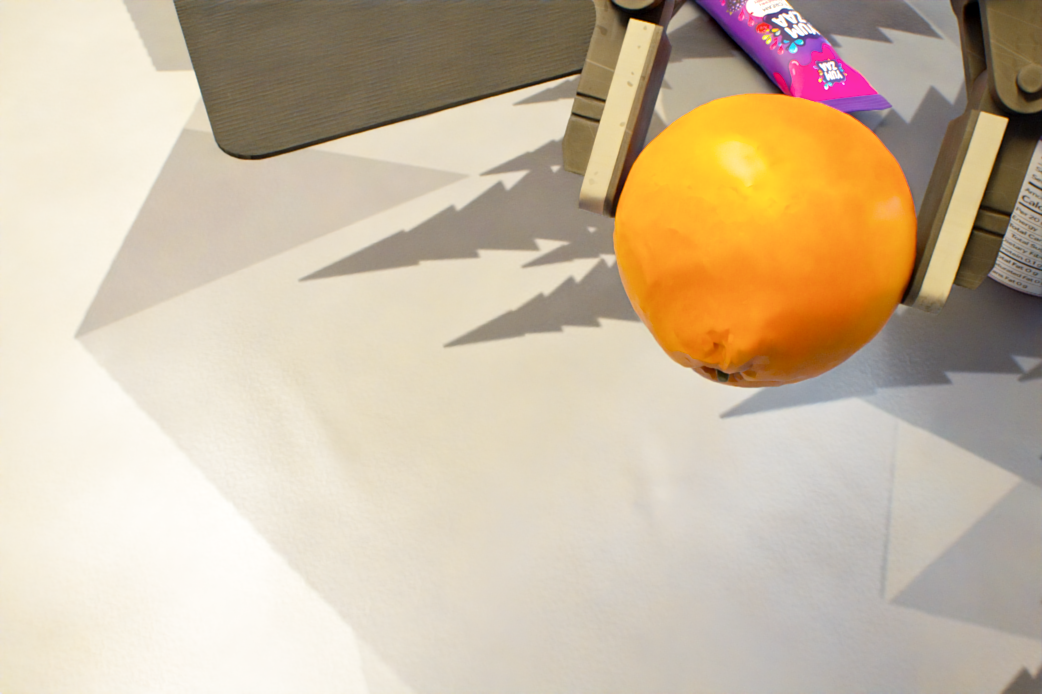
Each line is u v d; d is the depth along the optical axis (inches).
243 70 23.79
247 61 24.00
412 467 17.31
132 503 16.94
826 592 15.81
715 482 17.04
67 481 17.21
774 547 16.30
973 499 16.75
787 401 18.02
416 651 15.33
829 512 16.66
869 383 18.23
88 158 22.22
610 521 16.63
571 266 20.04
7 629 15.58
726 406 17.97
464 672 15.13
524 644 15.38
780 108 6.93
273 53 24.17
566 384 18.32
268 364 18.68
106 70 24.15
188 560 16.29
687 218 6.86
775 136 6.72
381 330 19.13
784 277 6.62
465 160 21.96
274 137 22.30
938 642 15.27
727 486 16.99
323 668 15.18
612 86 7.54
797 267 6.59
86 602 15.86
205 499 16.97
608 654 15.26
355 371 18.56
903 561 16.10
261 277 19.99
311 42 24.40
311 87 23.35
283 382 18.43
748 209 6.61
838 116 6.93
